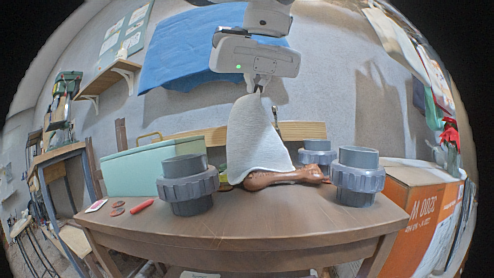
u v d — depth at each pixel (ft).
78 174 2.958
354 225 0.553
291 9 1.248
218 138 1.919
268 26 0.563
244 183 1.021
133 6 1.176
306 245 0.585
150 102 2.139
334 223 0.601
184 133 1.964
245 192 1.057
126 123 2.307
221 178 1.292
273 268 0.725
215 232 0.660
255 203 0.887
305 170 1.030
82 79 2.032
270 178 1.039
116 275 1.121
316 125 1.698
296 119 1.964
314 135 1.733
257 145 1.058
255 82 1.876
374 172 0.562
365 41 1.163
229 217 0.770
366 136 1.829
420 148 1.548
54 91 1.148
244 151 1.065
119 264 2.948
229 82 1.920
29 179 1.683
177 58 1.534
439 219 0.658
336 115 1.837
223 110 2.066
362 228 0.527
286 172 1.059
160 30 1.359
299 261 0.692
